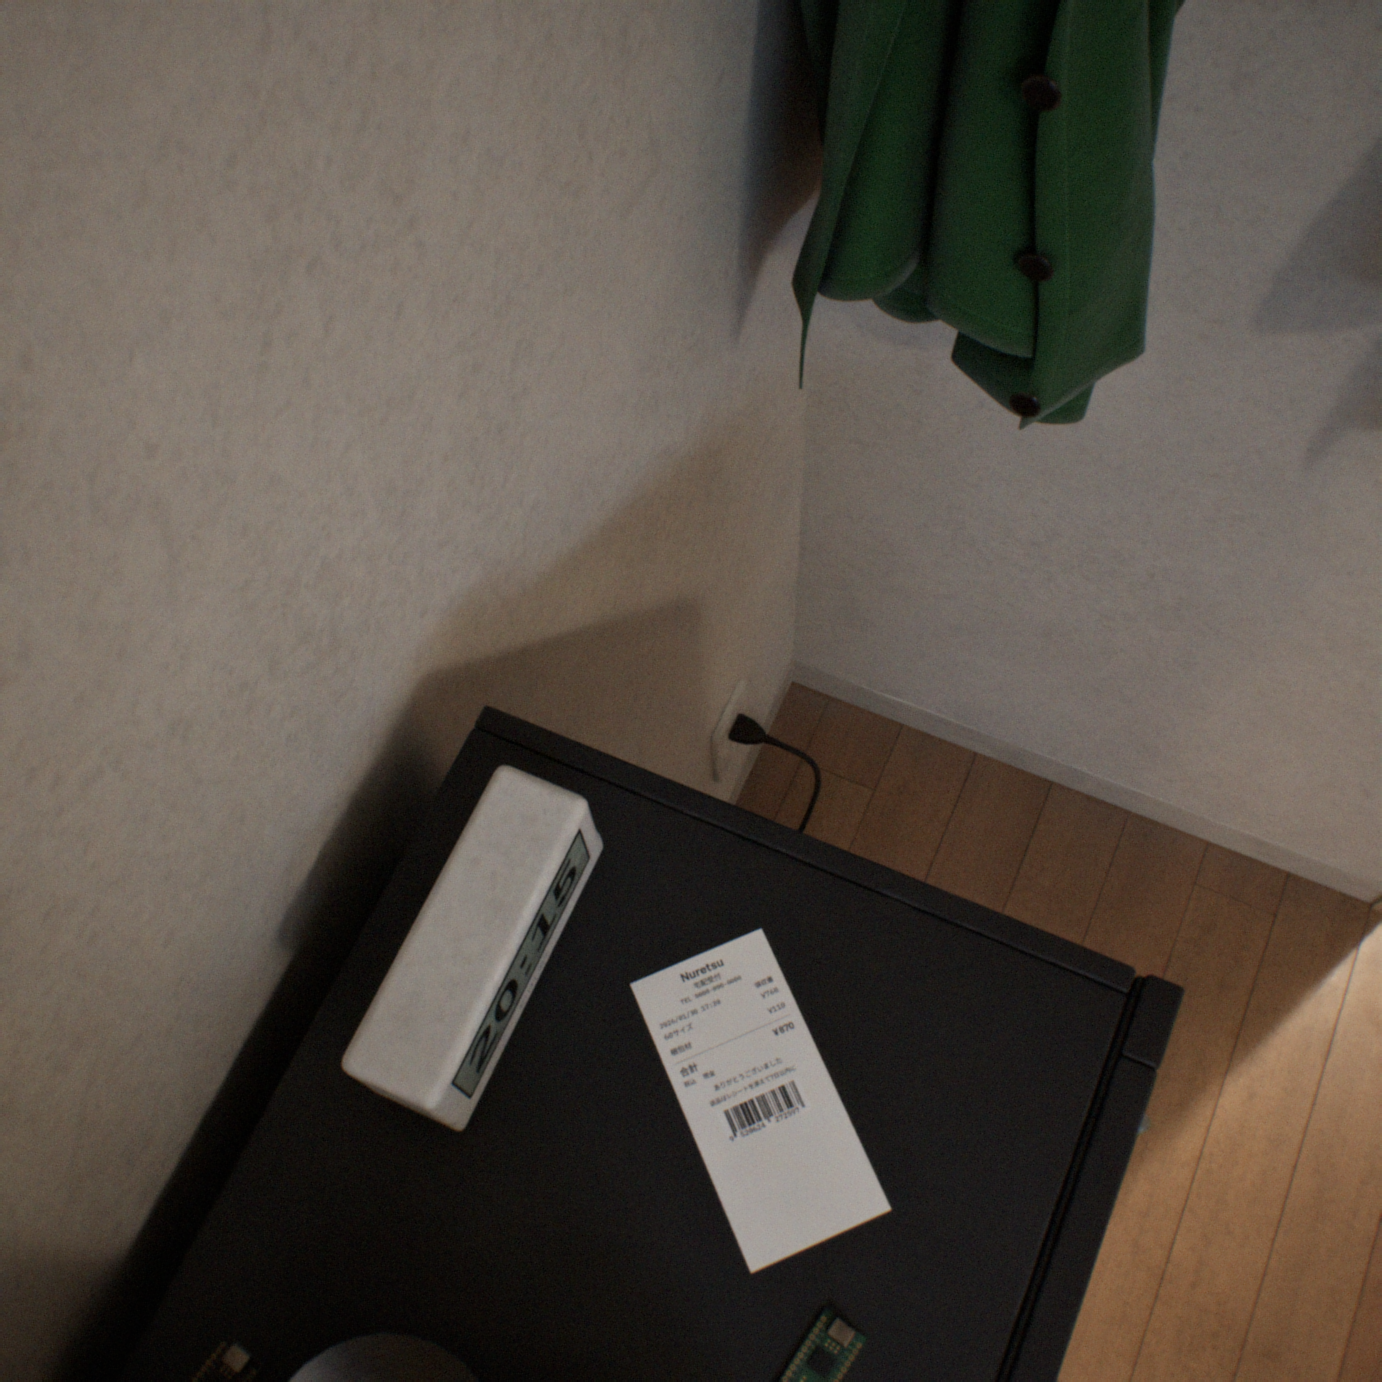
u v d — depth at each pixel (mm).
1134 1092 585
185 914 543
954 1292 560
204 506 454
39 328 358
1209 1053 1581
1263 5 756
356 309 494
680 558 1039
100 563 415
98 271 370
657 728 1178
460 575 669
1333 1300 1482
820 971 609
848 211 745
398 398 547
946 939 612
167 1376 560
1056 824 1687
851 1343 552
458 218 538
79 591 411
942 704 1655
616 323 736
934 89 696
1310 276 898
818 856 629
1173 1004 598
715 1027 602
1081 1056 591
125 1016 530
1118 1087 586
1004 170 694
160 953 536
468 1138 590
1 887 430
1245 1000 1601
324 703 586
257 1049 656
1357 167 817
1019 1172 575
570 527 788
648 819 638
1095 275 749
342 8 424
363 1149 590
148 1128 582
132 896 502
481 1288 568
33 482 377
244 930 596
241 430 457
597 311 705
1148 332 999
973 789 1708
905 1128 584
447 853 637
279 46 403
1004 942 612
